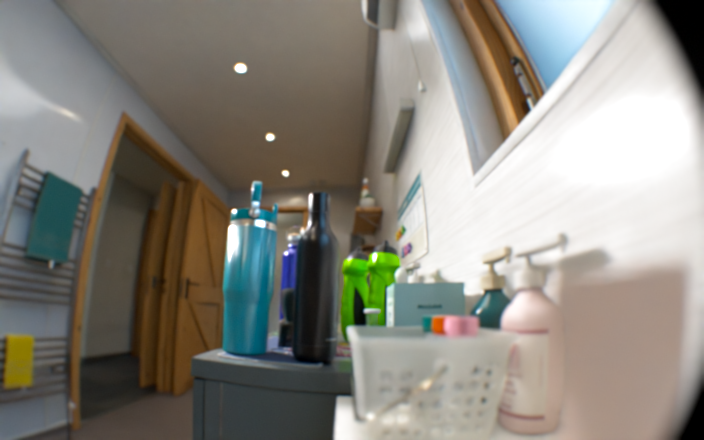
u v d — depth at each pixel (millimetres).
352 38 1316
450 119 478
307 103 1900
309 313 388
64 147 1168
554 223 215
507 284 303
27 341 868
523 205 270
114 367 2509
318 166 2845
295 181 3226
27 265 980
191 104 1896
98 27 1114
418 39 606
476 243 398
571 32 238
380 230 1558
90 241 1390
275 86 1734
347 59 1473
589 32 205
